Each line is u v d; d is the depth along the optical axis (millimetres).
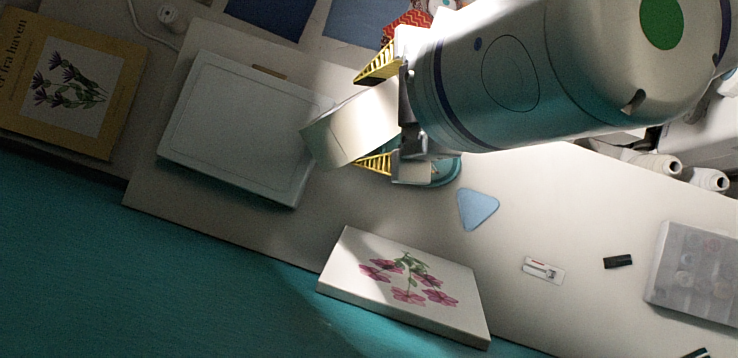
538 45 297
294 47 1025
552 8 287
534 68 303
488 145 391
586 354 716
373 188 733
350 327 405
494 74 331
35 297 219
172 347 217
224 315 302
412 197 732
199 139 698
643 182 734
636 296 722
